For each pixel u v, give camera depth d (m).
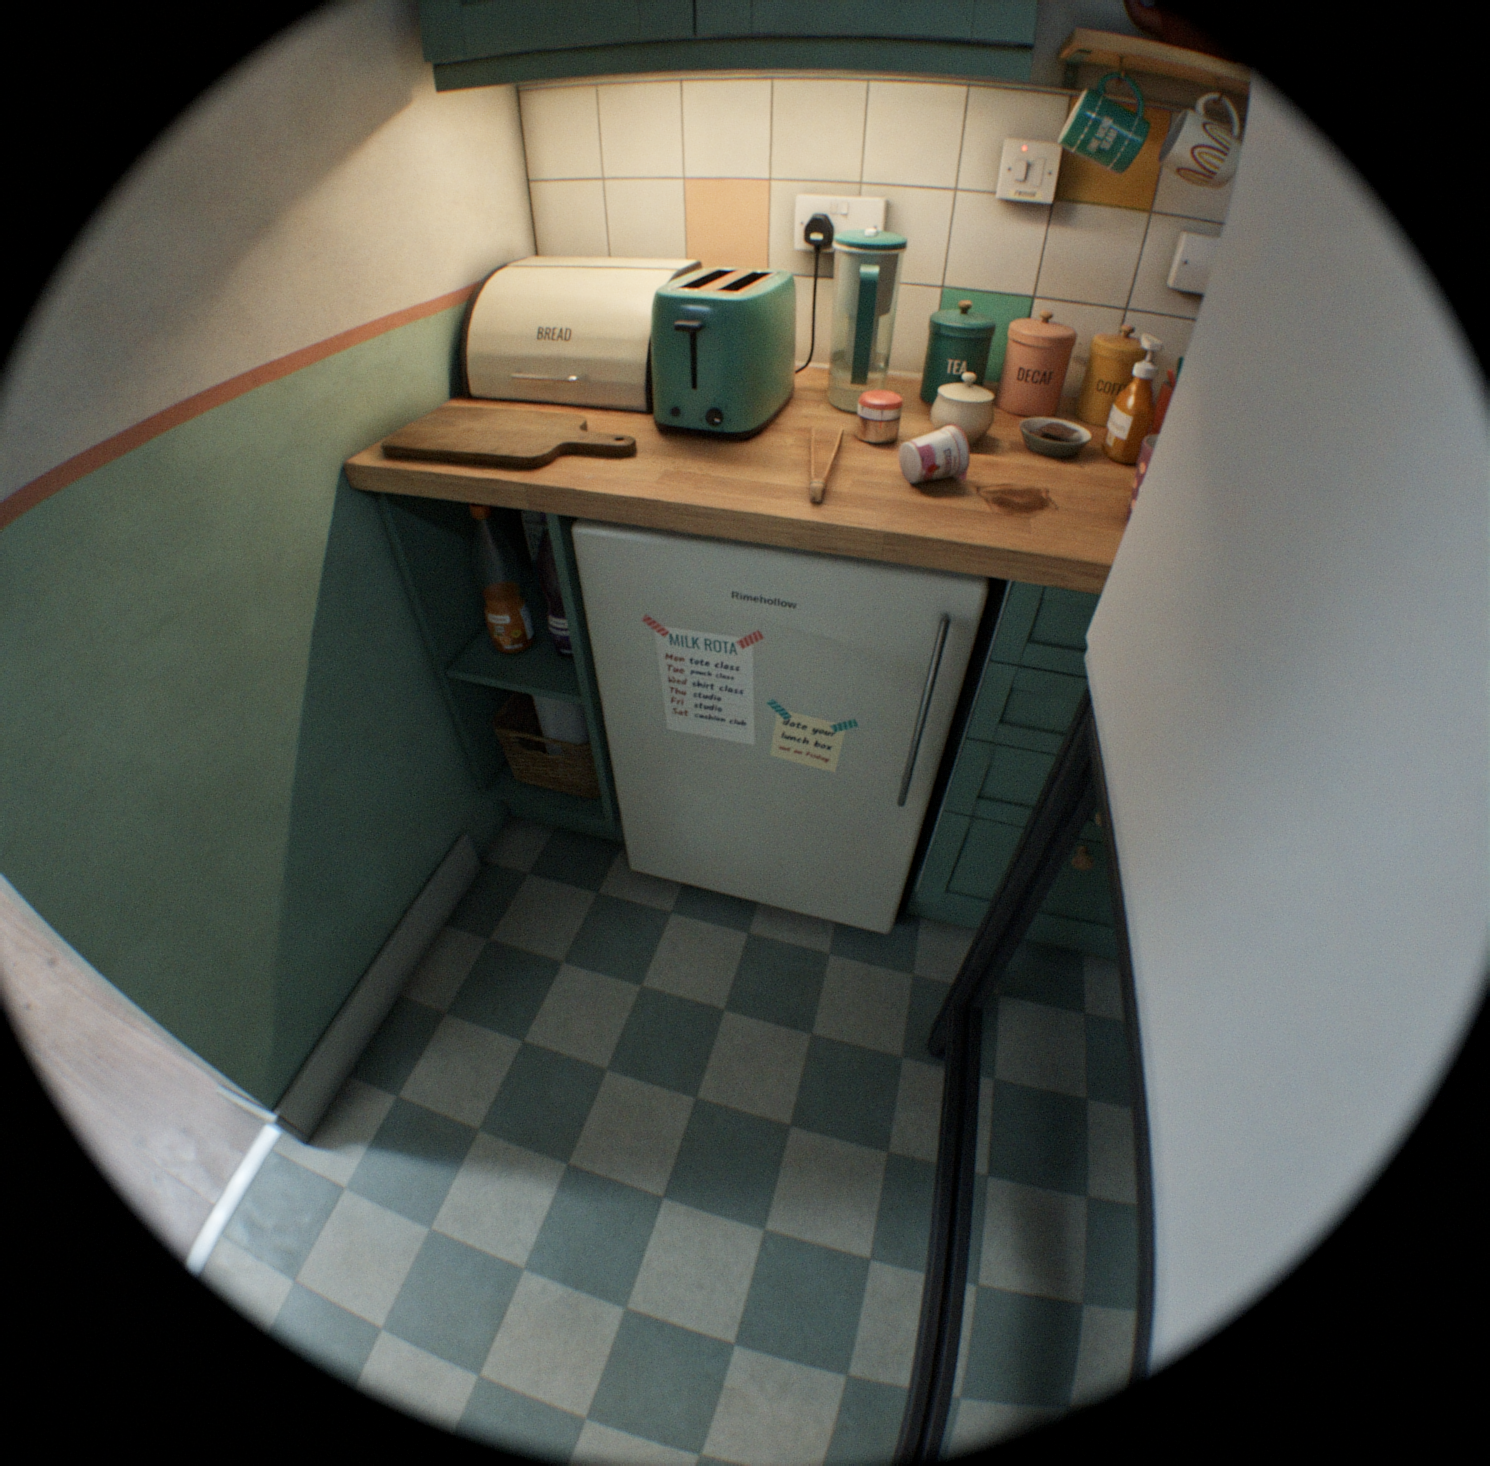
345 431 0.936
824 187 1.079
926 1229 0.992
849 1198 1.030
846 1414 0.800
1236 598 0.368
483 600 1.315
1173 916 0.377
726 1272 0.951
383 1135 1.081
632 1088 1.161
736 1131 1.109
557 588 1.160
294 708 0.945
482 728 1.394
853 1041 1.226
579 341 1.050
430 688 1.243
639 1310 0.909
